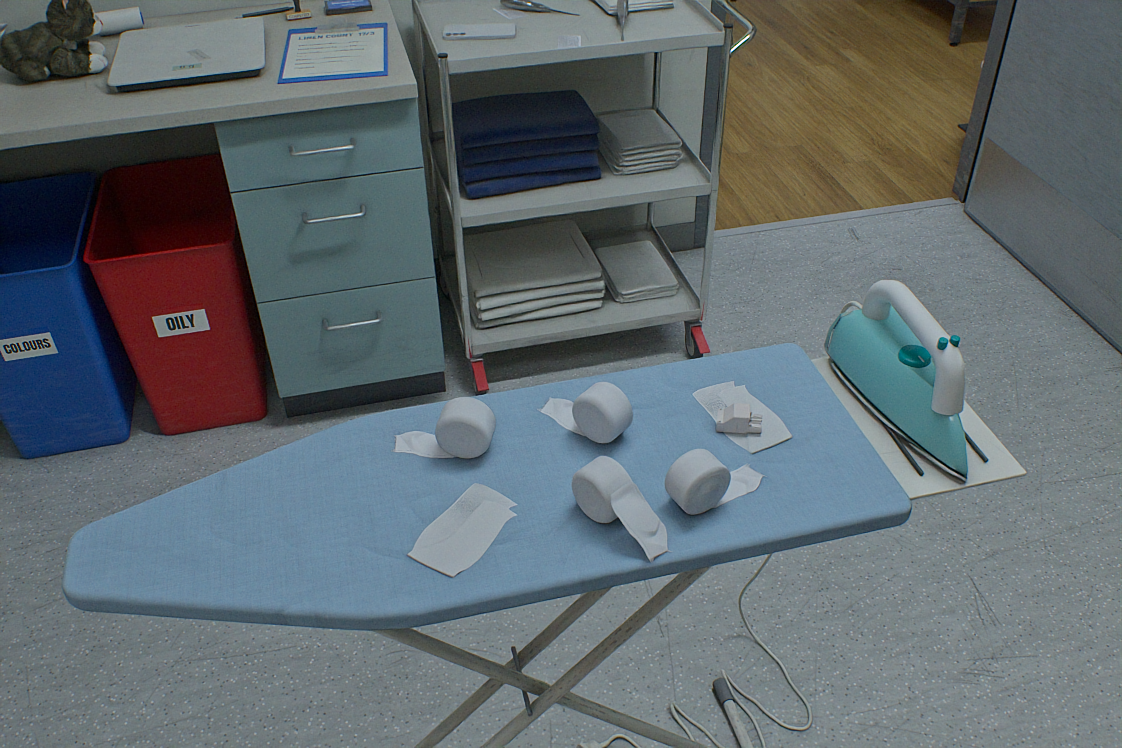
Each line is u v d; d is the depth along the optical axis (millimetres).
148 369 2419
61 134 1941
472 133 2370
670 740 1634
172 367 2432
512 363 2783
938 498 2357
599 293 2702
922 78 4292
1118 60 2596
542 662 2021
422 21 2322
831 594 2143
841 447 1246
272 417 2620
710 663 2013
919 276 3093
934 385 1212
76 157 2575
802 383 1344
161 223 2659
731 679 1983
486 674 1399
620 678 1989
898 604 2118
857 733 1884
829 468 1218
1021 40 2955
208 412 2548
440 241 2890
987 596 2130
